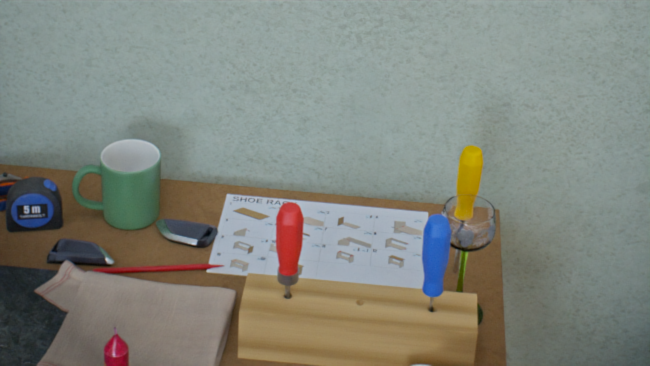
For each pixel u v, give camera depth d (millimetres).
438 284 1517
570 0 1728
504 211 1886
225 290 1613
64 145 1881
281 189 1892
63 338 1541
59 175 1848
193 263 1697
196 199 1820
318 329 1522
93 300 1602
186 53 1800
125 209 1729
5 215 1716
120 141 1764
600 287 1937
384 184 1878
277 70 1803
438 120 1824
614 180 1851
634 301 1945
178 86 1824
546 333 1982
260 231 1765
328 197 1845
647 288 1933
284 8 1759
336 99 1818
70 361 1511
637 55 1759
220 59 1801
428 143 1842
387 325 1513
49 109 1854
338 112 1828
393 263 1723
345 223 1793
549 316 1967
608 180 1851
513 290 1949
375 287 1570
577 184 1858
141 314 1591
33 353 1528
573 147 1830
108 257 1677
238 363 1540
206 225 1744
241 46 1789
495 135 1829
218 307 1589
